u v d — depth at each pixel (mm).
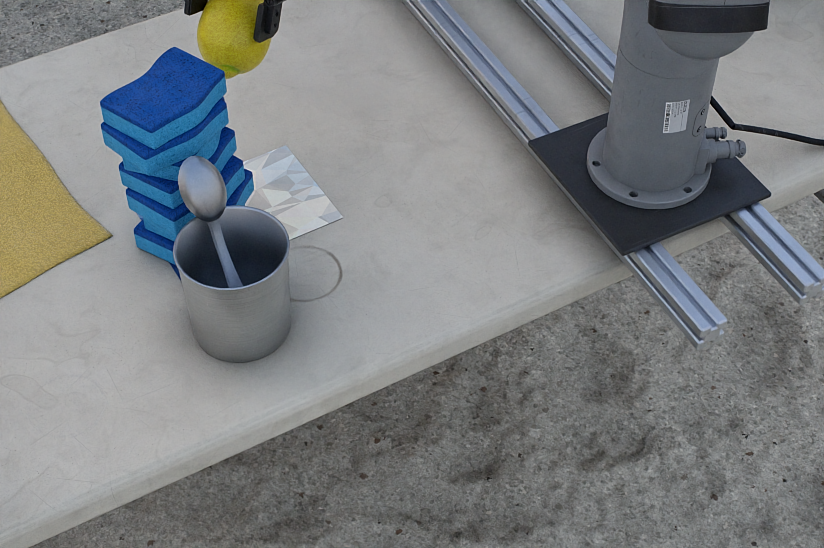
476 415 2151
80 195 1422
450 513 2031
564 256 1370
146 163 1235
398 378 1300
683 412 2158
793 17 1633
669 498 2051
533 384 2193
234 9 1367
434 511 2033
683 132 1312
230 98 1526
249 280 1326
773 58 1581
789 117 1513
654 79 1264
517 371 2210
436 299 1330
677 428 2137
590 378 2202
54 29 2792
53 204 1411
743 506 2043
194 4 1384
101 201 1416
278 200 1418
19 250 1368
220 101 1278
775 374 2210
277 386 1258
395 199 1422
